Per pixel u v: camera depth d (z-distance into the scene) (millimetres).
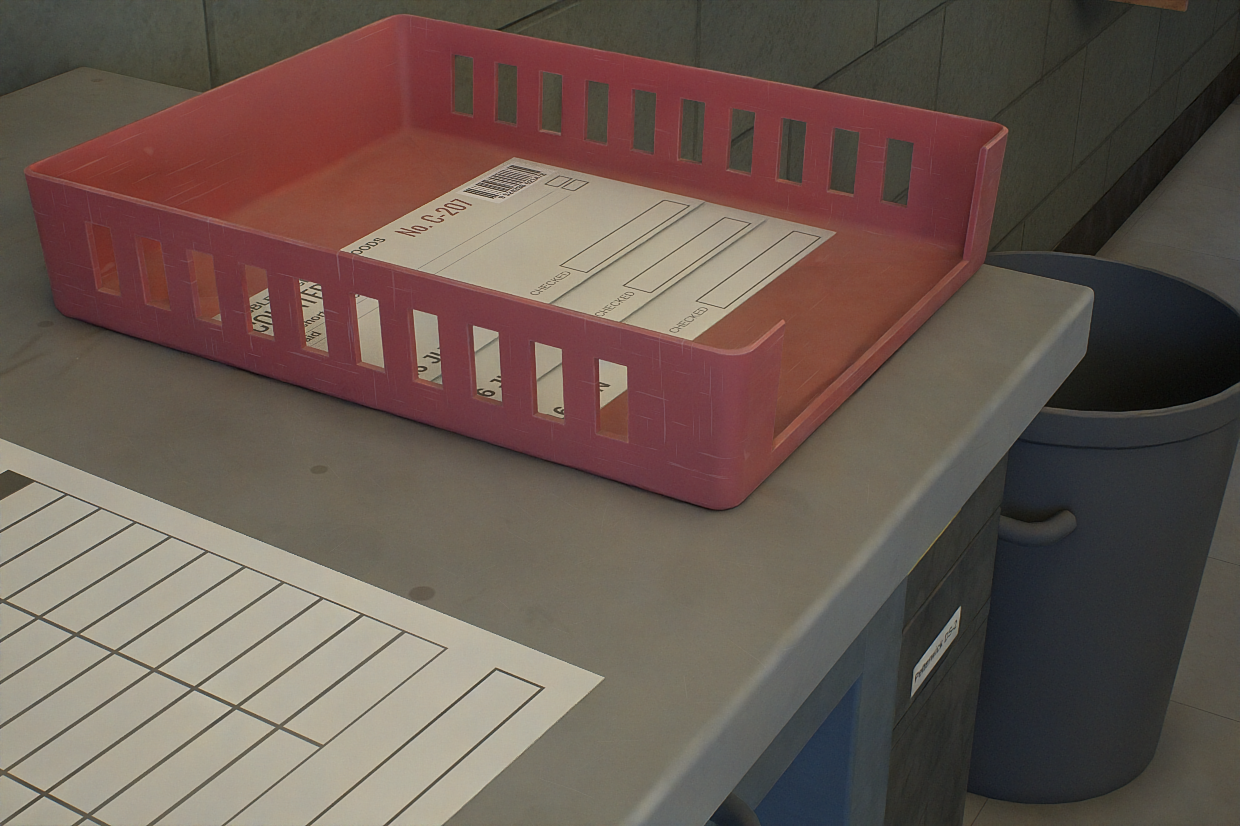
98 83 969
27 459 625
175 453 630
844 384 655
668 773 486
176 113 758
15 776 481
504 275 744
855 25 1927
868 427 650
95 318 710
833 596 561
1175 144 3368
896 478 619
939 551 1269
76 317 716
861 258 768
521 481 615
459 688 516
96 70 987
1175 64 3226
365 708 507
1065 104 2686
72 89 960
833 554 578
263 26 1120
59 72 987
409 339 630
